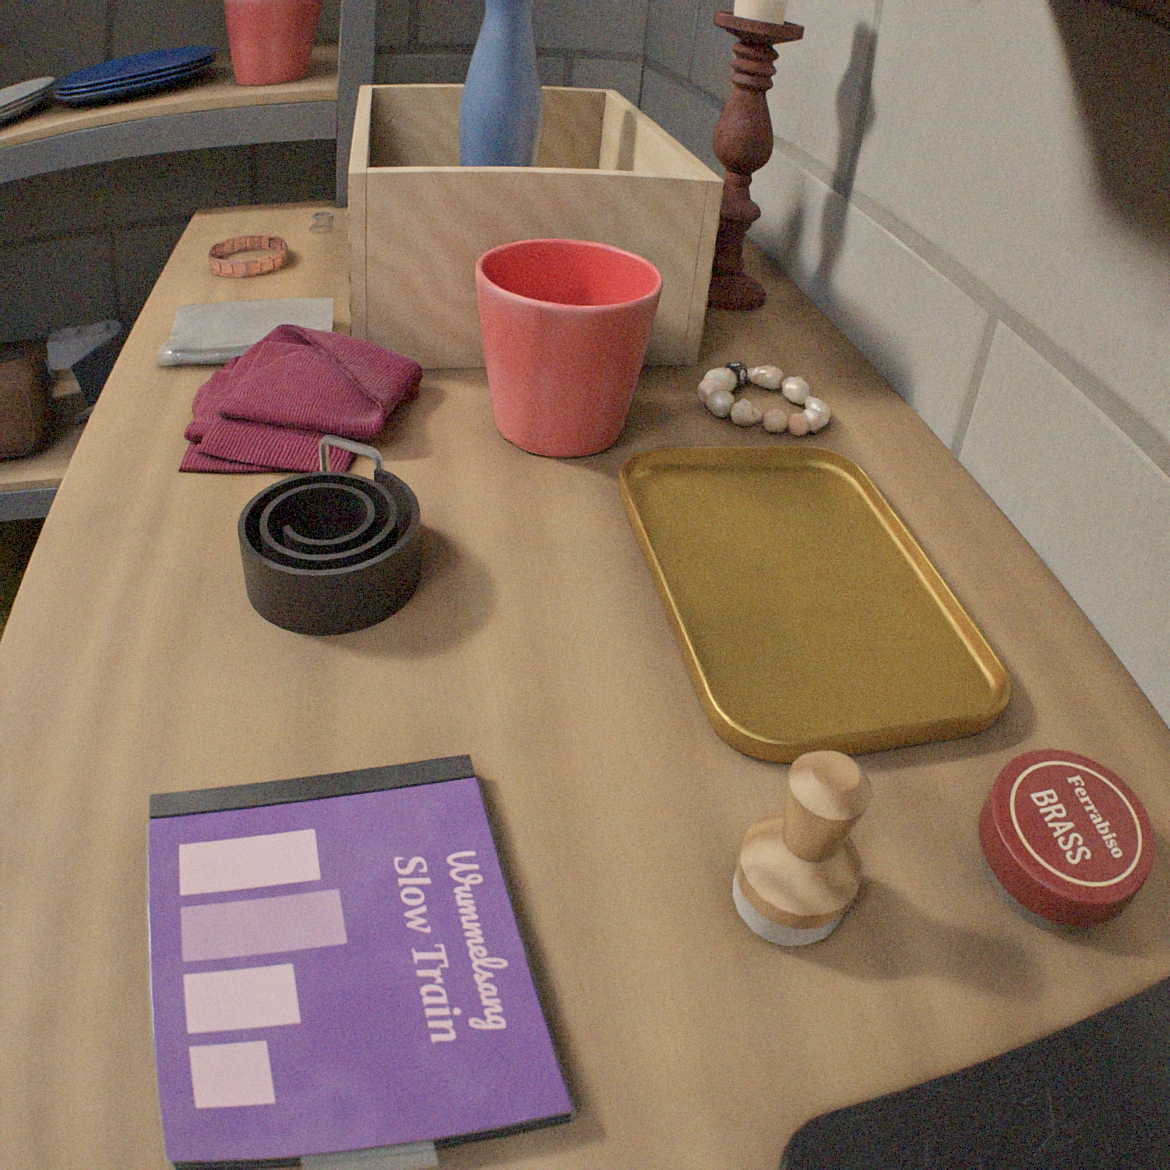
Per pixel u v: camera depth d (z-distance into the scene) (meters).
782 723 0.396
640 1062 0.276
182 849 0.305
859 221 0.716
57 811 0.318
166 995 0.260
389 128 0.803
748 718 0.397
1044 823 0.332
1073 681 0.439
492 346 0.519
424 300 0.595
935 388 0.634
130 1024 0.258
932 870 0.344
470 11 1.162
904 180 0.643
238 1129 0.230
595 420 0.535
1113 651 0.462
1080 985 0.302
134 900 0.296
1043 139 0.481
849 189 0.729
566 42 1.217
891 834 0.357
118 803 0.327
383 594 0.418
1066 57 0.441
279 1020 0.262
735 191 0.728
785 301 0.792
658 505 0.516
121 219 1.207
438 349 0.617
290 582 0.397
